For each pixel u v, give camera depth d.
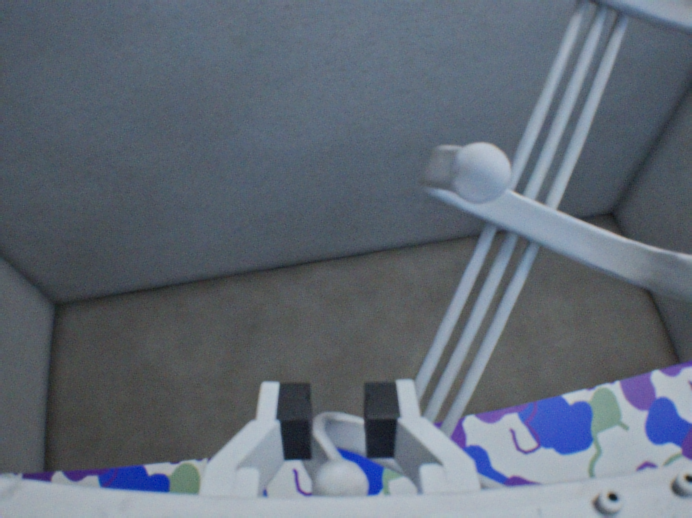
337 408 1.139
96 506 0.099
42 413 1.135
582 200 1.280
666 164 1.083
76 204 0.979
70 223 1.027
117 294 1.317
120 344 1.243
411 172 1.075
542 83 0.898
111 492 0.103
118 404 1.163
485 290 0.174
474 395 1.135
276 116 0.879
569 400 0.420
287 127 0.906
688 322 1.083
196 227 1.120
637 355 1.152
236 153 0.941
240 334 1.243
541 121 0.171
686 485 0.095
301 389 0.146
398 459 0.141
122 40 0.688
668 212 1.108
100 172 0.916
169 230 1.112
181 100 0.809
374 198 1.135
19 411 1.038
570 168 0.168
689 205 1.026
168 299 1.302
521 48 0.820
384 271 1.311
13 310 1.096
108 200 0.988
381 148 0.995
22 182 0.892
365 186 1.092
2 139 0.791
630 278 0.150
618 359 1.152
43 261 1.126
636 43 0.830
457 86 0.880
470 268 0.175
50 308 1.277
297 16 0.712
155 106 0.809
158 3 0.650
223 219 1.111
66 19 0.635
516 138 1.027
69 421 1.143
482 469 0.397
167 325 1.265
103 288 1.277
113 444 1.113
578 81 0.168
